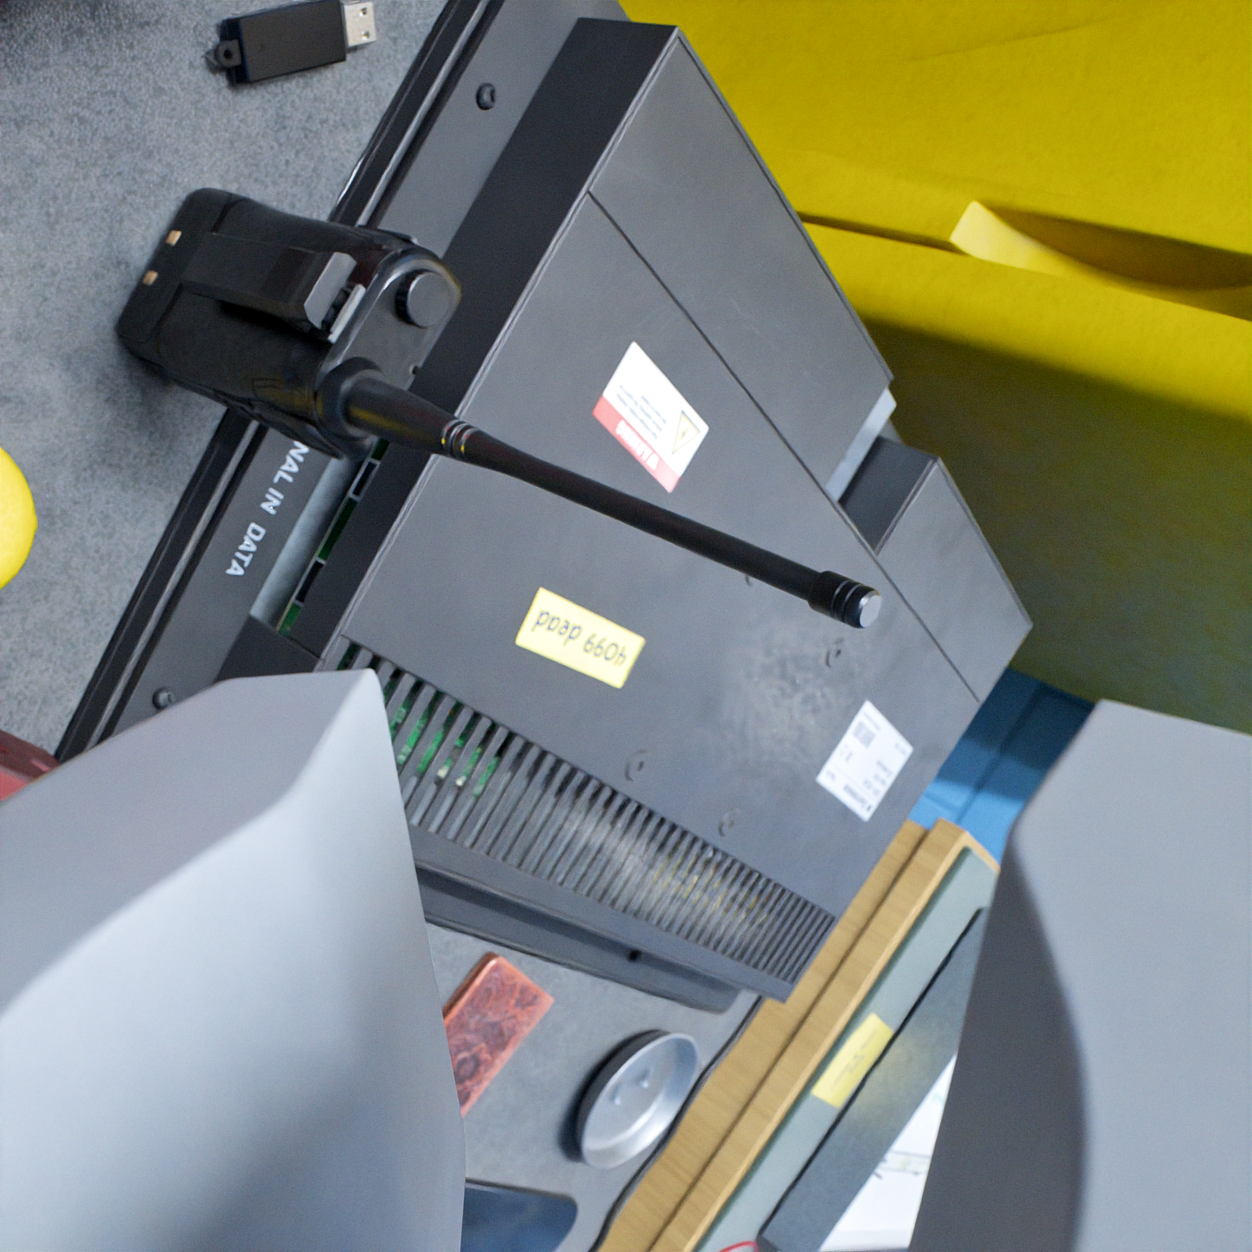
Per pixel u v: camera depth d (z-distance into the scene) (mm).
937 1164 77
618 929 627
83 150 336
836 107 881
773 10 948
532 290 384
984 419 893
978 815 1667
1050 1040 51
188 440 408
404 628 428
